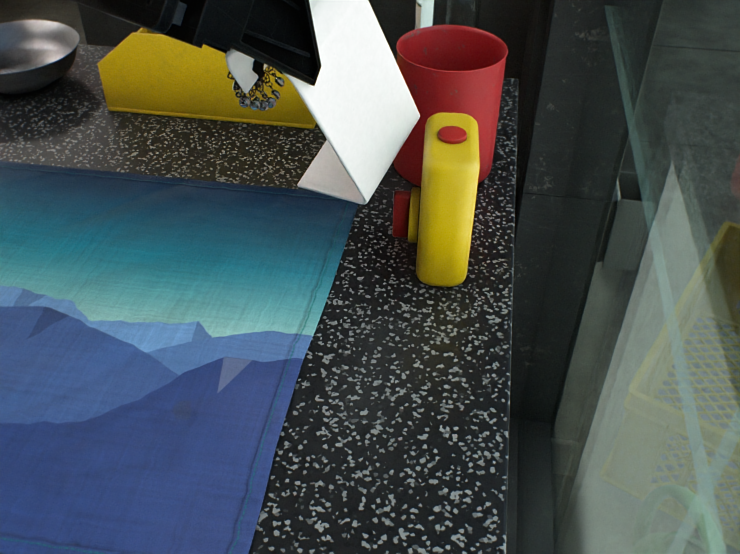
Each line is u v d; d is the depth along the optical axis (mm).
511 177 614
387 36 997
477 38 592
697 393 1637
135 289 506
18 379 445
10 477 394
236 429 418
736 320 1789
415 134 576
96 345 466
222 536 369
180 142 653
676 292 1887
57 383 443
